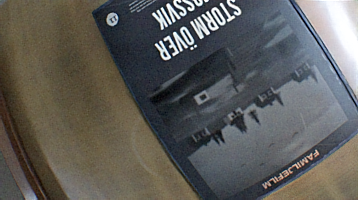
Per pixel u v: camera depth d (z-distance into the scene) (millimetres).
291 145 160
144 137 178
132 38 183
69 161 173
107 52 195
